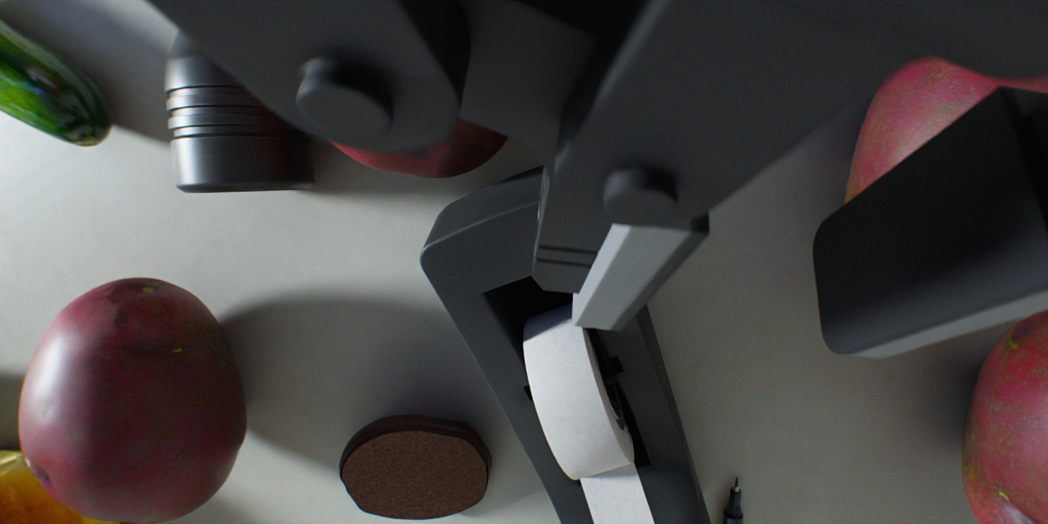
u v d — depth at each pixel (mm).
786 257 200
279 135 176
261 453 233
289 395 227
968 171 58
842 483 214
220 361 193
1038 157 51
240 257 218
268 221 214
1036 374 155
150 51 206
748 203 198
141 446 164
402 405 223
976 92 127
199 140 164
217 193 214
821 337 204
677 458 180
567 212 51
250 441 233
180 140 166
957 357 201
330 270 216
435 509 220
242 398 204
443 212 174
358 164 207
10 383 238
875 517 215
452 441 199
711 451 216
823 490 215
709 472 217
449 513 223
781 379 208
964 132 59
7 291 230
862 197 76
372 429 195
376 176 207
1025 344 164
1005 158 53
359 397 224
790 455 213
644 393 171
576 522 185
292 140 179
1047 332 160
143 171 215
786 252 200
